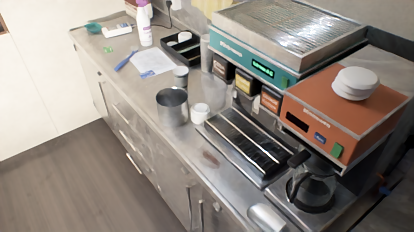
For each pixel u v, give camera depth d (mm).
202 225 1352
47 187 2247
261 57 948
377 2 1028
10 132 2372
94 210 2096
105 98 1980
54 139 2619
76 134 2659
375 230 1002
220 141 1313
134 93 1622
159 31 2164
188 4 1974
